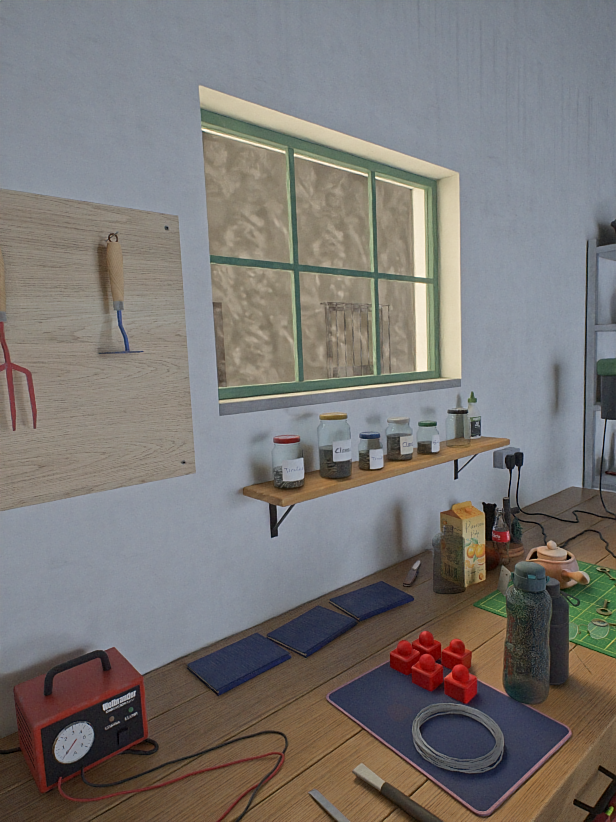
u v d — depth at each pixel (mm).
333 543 1496
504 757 855
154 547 1141
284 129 1386
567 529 1917
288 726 955
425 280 1849
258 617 1337
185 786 830
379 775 835
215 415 1221
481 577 1517
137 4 1049
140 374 1079
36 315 947
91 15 994
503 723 933
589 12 2353
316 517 1448
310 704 1013
